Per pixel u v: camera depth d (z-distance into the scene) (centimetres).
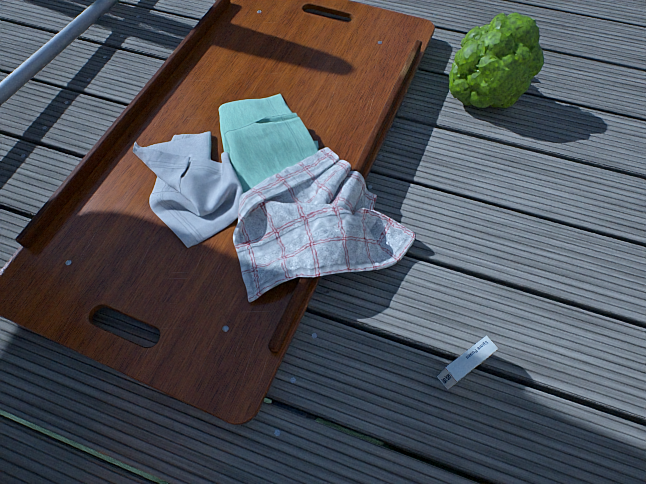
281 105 72.3
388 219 63.4
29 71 76.2
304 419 53.5
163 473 51.1
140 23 89.1
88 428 53.5
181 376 52.8
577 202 67.3
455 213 66.7
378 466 51.0
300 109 72.6
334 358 57.0
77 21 82.3
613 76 79.6
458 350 57.2
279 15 84.0
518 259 62.9
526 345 57.3
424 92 78.7
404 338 58.1
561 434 52.3
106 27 88.8
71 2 92.8
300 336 58.4
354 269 57.9
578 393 54.4
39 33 88.3
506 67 66.7
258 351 54.0
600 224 65.5
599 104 76.5
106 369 56.8
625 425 52.6
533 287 60.9
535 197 67.9
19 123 77.0
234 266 59.5
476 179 69.7
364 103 73.0
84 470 51.5
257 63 77.9
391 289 61.3
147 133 70.8
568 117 75.3
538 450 51.5
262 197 59.7
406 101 77.7
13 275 59.5
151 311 56.7
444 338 57.9
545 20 87.1
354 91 74.3
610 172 69.8
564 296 60.2
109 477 51.1
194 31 78.9
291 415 53.8
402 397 54.6
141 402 54.8
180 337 55.0
